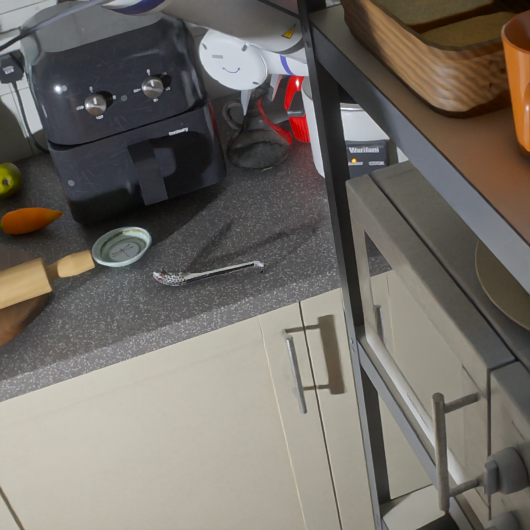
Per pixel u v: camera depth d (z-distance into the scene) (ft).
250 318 4.654
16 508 4.931
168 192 5.084
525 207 2.235
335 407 5.198
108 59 4.593
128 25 4.704
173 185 5.069
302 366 4.944
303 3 3.227
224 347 4.709
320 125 3.554
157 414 4.852
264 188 5.188
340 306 4.790
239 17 3.112
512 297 2.839
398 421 3.896
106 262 4.765
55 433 4.717
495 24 2.799
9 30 5.435
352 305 4.181
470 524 3.321
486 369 2.723
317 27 3.213
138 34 4.635
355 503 5.741
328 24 3.222
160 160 4.961
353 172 4.766
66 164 4.820
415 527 4.892
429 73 2.553
